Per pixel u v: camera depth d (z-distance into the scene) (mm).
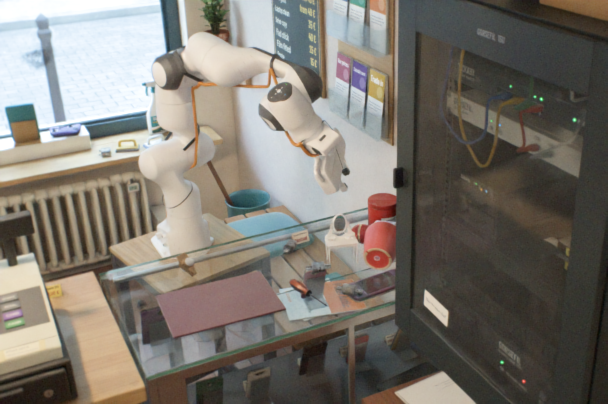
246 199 3779
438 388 1989
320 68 2956
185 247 2549
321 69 2952
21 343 1618
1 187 3689
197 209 2529
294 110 1907
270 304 1965
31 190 3758
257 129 3799
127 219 4037
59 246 3928
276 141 3600
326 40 2899
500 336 1617
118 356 1797
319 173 1956
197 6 3779
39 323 1662
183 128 2380
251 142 3922
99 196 3922
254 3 3471
